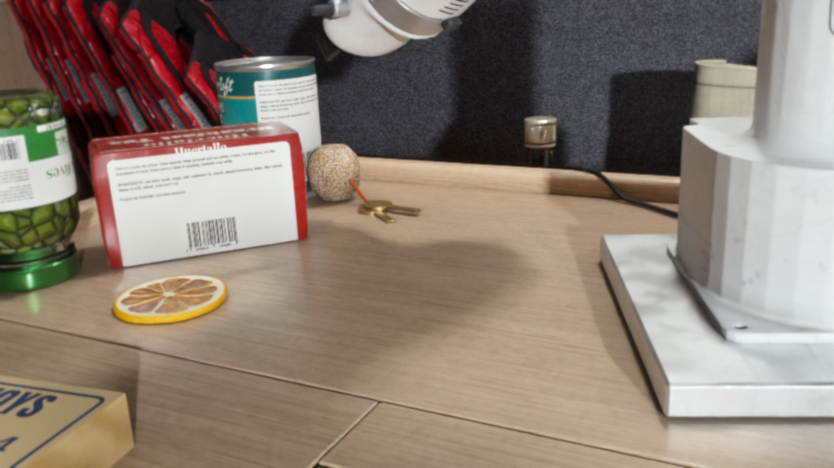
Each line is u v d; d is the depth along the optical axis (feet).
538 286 1.536
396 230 1.928
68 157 1.649
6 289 1.623
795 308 1.151
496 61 4.209
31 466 0.885
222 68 2.146
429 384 1.179
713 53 3.730
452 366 1.231
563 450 0.999
